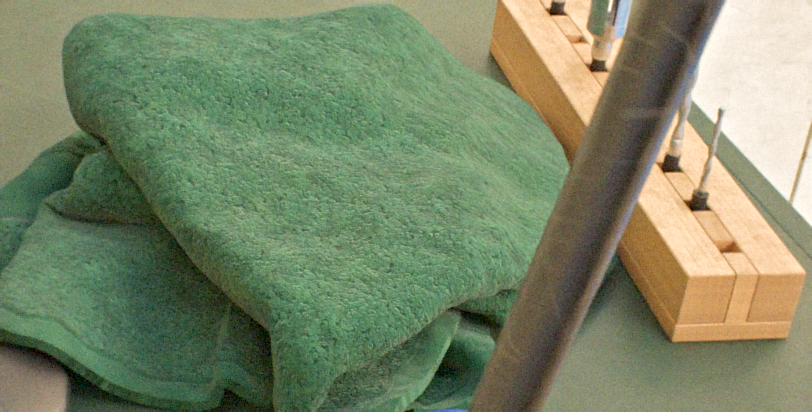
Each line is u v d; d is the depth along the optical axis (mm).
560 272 135
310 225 578
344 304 542
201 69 613
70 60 631
